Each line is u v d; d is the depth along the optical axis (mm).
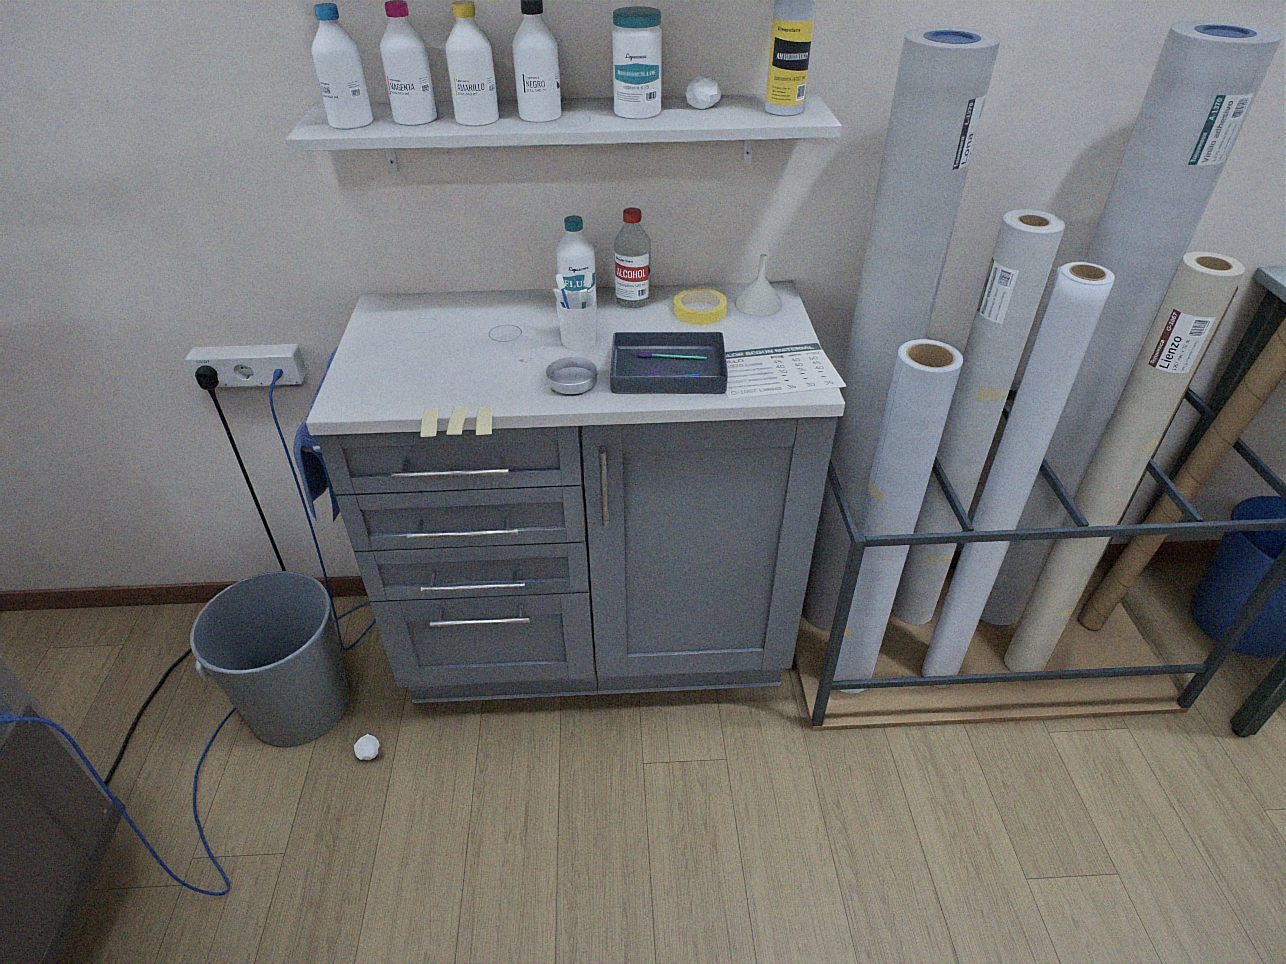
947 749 1902
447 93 1467
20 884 1363
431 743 1925
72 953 1585
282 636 2013
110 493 2013
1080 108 1539
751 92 1492
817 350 1521
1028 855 1713
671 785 1839
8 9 1351
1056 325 1385
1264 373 1648
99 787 1584
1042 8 1427
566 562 1644
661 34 1331
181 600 2250
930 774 1854
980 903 1641
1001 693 1995
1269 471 1686
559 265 1562
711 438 1451
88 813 1544
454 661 1827
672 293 1697
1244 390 1686
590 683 1998
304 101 1464
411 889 1671
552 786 1840
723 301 1619
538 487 1506
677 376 1396
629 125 1361
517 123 1373
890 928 1607
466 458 1463
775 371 1469
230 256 1641
